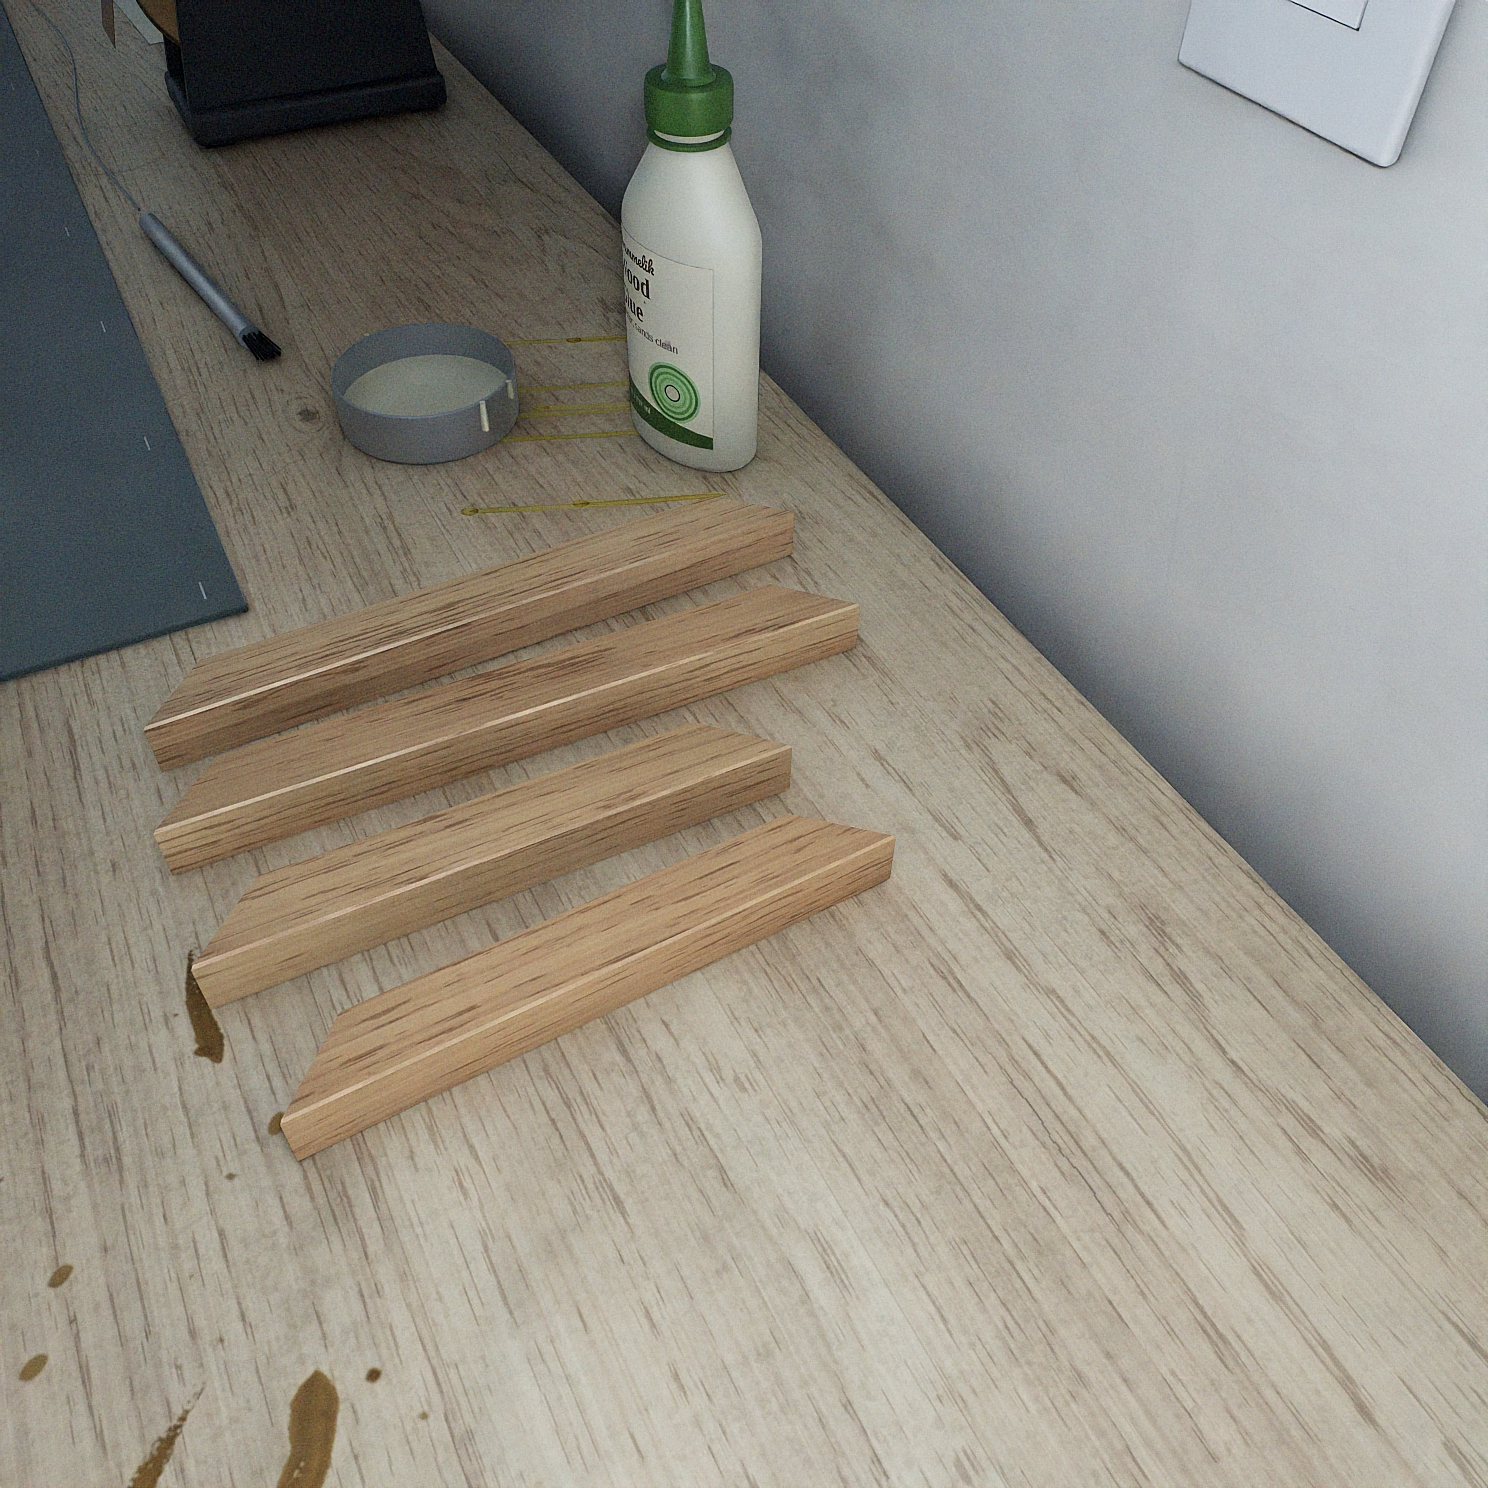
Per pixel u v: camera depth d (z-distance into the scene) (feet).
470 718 1.320
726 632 1.413
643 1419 0.941
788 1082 1.124
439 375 1.836
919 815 1.329
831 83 1.602
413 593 1.449
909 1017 1.169
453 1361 0.966
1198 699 1.369
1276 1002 1.186
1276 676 1.257
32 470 1.687
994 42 1.319
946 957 1.213
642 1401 0.949
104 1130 1.085
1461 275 0.956
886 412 1.740
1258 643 1.264
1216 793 1.393
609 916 1.158
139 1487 0.906
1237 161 1.101
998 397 1.508
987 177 1.397
